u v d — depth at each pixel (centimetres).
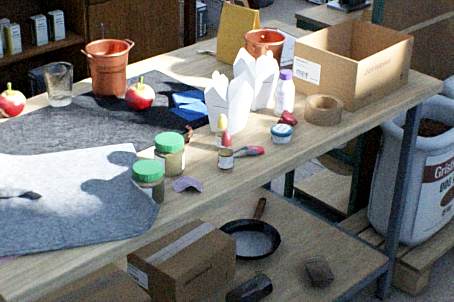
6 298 131.6
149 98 195.2
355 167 282.9
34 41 349.5
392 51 205.2
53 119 192.9
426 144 243.7
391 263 254.6
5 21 342.6
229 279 239.4
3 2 367.1
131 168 171.1
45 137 184.2
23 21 379.9
